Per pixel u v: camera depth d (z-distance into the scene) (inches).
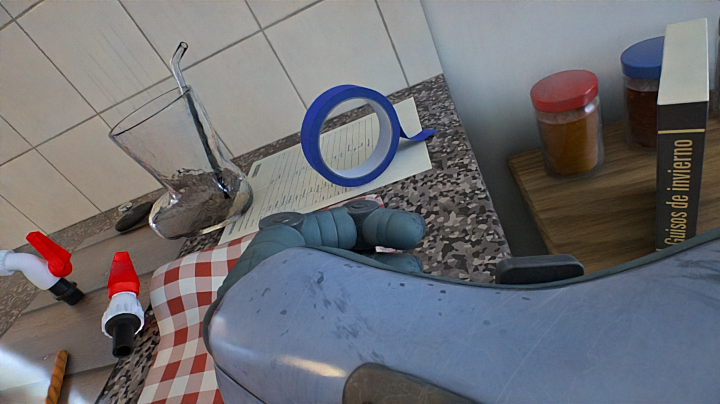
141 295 16.62
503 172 25.19
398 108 20.00
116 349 10.86
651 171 18.22
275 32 20.01
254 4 19.22
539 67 20.99
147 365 13.06
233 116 23.01
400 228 5.17
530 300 2.15
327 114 13.87
